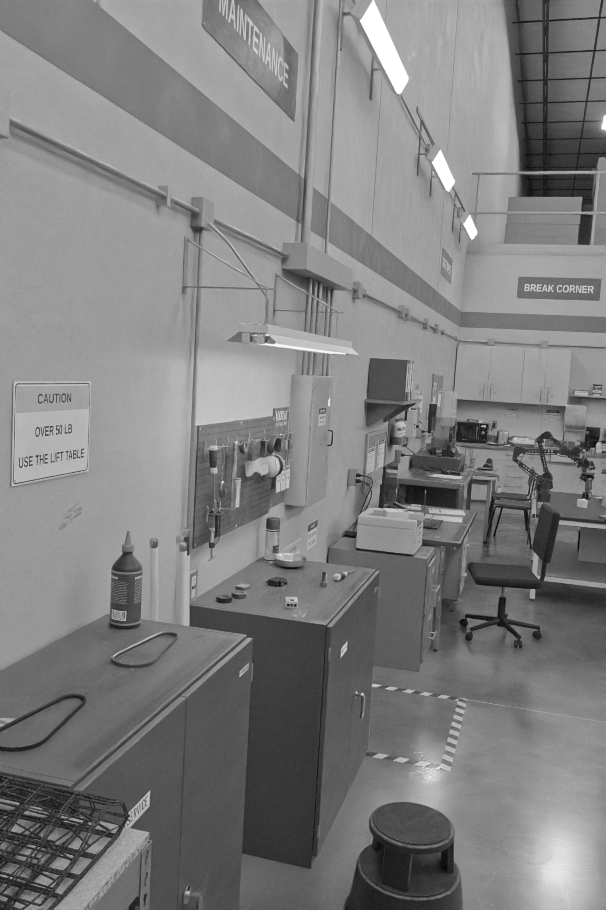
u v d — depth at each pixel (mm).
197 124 2859
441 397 10306
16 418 2008
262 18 3361
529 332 11644
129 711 1783
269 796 3066
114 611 2314
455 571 6427
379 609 5159
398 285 6859
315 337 3235
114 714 1764
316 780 3010
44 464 2139
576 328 11466
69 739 1637
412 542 5071
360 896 2687
